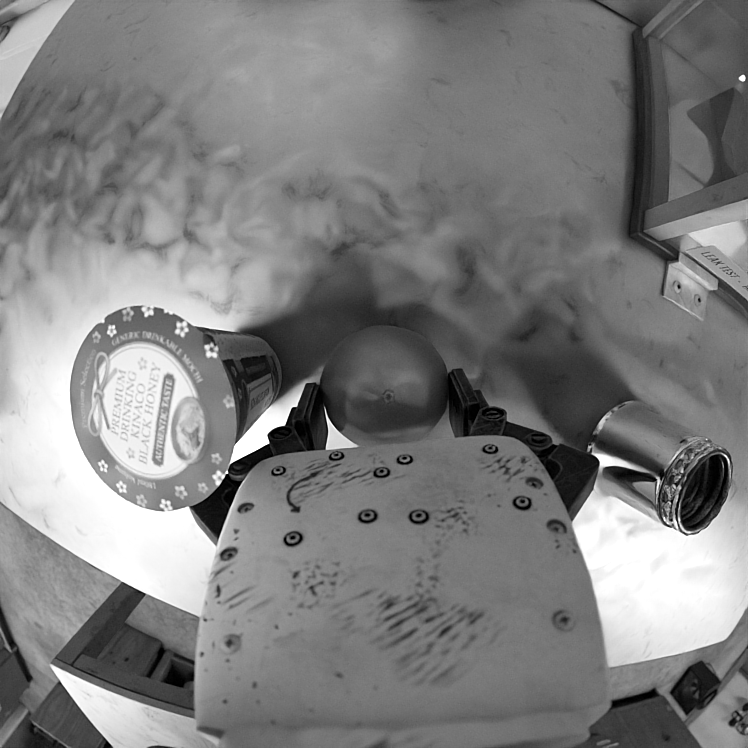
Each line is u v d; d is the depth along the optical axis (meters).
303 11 0.187
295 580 0.075
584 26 0.187
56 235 0.204
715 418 0.228
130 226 0.206
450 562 0.075
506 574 0.071
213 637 0.063
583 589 0.065
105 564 0.235
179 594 0.237
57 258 0.206
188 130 0.198
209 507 0.125
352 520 0.091
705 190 0.136
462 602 0.065
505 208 0.209
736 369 0.223
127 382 0.108
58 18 0.189
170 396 0.109
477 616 0.062
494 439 0.123
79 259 0.207
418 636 0.059
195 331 0.107
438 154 0.204
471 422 0.158
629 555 0.240
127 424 0.110
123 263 0.208
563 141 0.203
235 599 0.072
